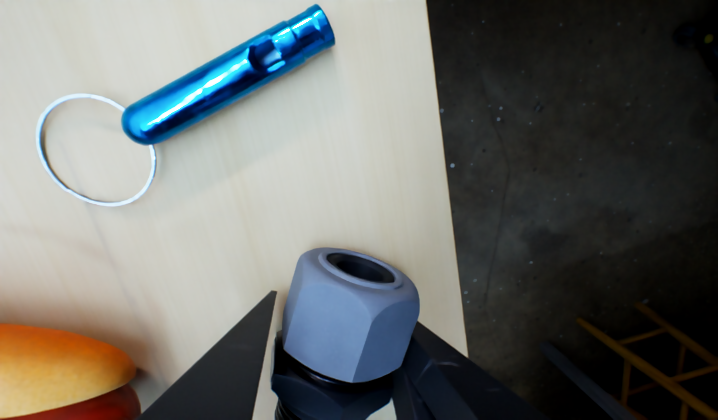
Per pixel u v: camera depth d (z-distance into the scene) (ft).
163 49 0.265
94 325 0.308
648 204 4.711
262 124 0.292
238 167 0.297
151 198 0.290
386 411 0.393
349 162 0.313
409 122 0.314
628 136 4.380
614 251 4.808
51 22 0.248
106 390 0.246
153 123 0.249
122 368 0.261
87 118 0.267
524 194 4.313
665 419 5.949
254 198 0.306
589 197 4.504
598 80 4.107
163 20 0.260
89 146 0.272
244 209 0.307
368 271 0.302
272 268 0.325
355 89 0.298
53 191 0.275
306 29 0.252
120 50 0.260
